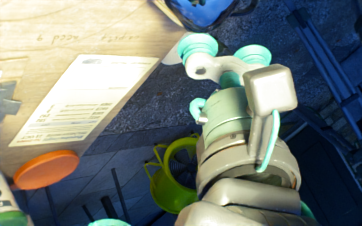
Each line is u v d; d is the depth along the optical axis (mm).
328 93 4267
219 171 344
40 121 765
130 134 3103
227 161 341
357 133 1911
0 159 814
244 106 378
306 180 4776
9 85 634
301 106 2239
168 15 563
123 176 3698
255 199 342
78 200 3710
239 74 434
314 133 4678
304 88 3846
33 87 682
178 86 2832
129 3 622
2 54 590
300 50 3178
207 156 361
